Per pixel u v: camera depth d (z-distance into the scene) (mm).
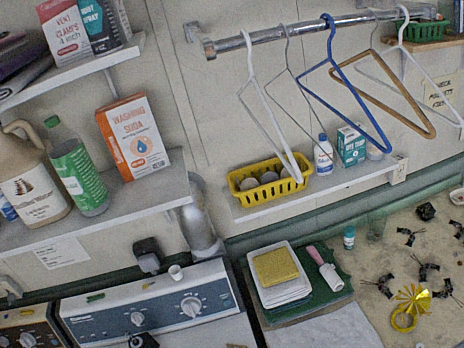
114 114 684
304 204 1127
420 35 784
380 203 1239
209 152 919
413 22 763
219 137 900
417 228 1168
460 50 918
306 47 809
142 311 983
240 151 942
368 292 1003
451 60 934
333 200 1154
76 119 766
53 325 948
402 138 1073
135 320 953
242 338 957
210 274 994
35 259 981
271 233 1169
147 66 742
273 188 898
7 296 981
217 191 1003
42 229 691
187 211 887
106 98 758
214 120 868
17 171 607
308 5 744
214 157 933
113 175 829
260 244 1188
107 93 752
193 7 689
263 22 747
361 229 1245
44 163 650
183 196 687
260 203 901
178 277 986
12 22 584
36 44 633
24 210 658
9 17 575
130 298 968
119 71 730
